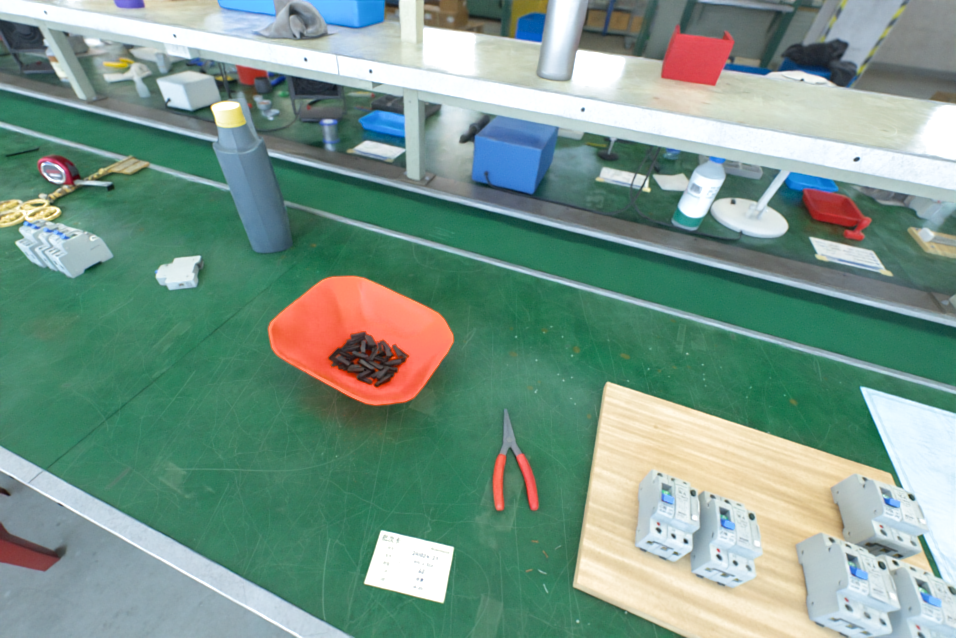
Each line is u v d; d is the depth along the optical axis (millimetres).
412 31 884
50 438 533
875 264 986
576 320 769
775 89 806
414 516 492
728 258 941
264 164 739
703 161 1352
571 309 791
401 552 461
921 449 609
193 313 716
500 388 640
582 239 983
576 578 443
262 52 820
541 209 1055
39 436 534
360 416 587
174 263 785
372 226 952
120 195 990
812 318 820
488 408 612
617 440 566
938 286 935
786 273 912
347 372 630
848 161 590
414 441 564
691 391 662
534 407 619
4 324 669
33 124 1264
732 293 863
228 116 669
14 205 923
